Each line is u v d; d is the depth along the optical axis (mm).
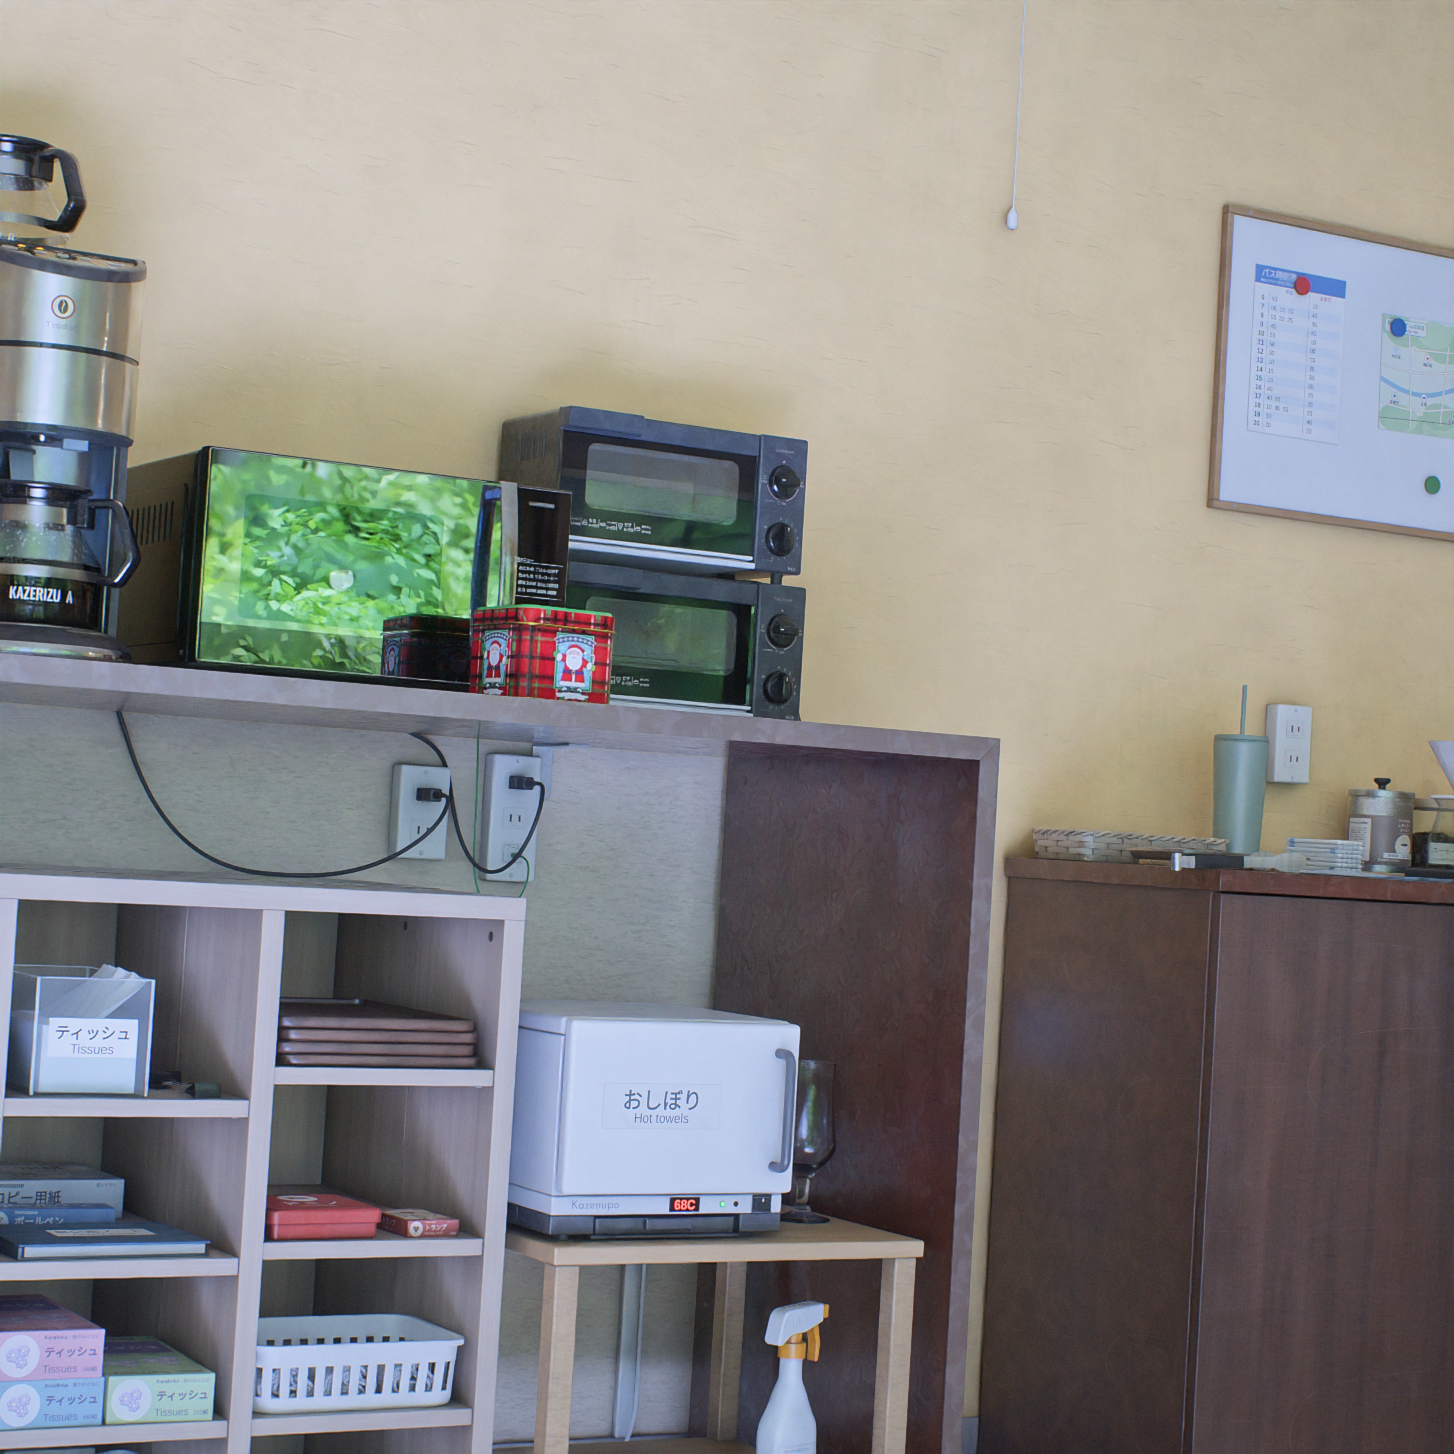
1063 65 4351
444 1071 3269
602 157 3964
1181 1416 3856
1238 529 4512
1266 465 4525
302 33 3748
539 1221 3302
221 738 3688
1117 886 4054
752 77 4082
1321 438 4580
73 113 3598
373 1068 3227
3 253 3102
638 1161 3308
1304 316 4564
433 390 3837
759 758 3954
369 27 3795
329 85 3766
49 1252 3062
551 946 3918
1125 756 4400
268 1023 3162
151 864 3641
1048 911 4187
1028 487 4314
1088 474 4369
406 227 3819
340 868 3767
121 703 3330
